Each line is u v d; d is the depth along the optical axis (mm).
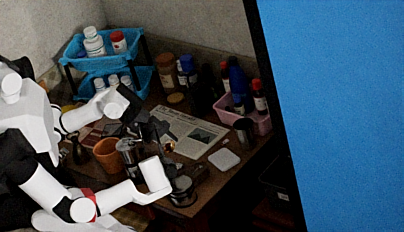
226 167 2917
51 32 3387
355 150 2002
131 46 3254
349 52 1825
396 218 2048
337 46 1839
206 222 2874
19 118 2453
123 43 3314
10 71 2454
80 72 3548
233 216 3592
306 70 1950
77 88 3555
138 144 3167
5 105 2517
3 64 2523
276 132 2159
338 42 1830
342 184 2109
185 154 3045
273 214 2922
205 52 3283
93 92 3530
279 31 1932
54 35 3403
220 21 3126
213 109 3238
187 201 2801
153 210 2984
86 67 3344
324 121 2014
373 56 1785
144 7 3378
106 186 3029
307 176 2184
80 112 2904
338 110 1959
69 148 3252
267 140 3004
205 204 2806
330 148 2058
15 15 3230
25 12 3264
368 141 1953
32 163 2390
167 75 3333
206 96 3194
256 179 3469
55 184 2433
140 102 2875
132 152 2900
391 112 1848
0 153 2337
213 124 3153
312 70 1937
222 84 3333
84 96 3463
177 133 3161
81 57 3346
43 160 2558
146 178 2578
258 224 2946
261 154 3079
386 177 1985
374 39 1755
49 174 2434
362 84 1857
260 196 3524
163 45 3435
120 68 3509
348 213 2163
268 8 1910
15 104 2512
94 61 3269
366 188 2057
